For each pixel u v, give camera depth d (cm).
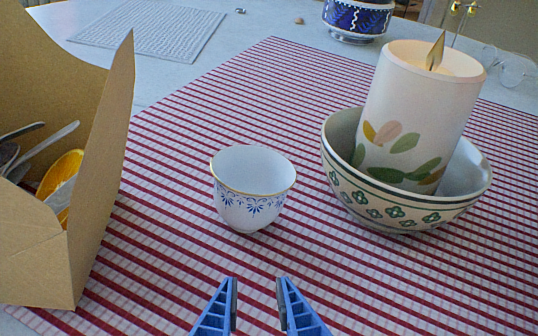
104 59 67.2
